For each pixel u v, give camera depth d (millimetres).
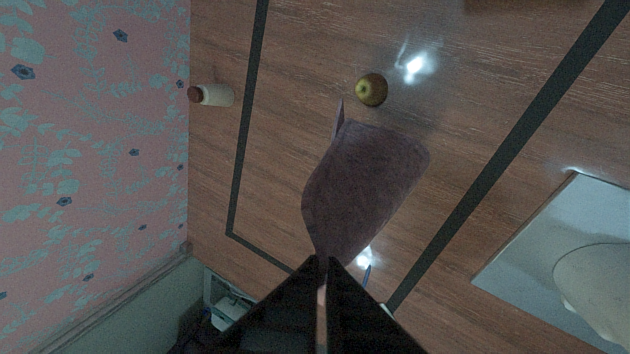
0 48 325
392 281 574
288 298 71
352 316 62
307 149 542
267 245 723
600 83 315
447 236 476
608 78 310
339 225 126
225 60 550
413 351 53
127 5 432
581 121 335
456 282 504
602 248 360
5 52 330
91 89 437
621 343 301
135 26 457
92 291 626
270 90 528
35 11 338
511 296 453
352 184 161
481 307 500
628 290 306
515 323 481
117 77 467
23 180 405
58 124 415
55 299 545
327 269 87
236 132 614
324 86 473
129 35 455
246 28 500
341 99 262
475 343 537
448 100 394
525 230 403
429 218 479
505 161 390
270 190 636
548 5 310
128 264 699
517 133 371
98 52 423
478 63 360
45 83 379
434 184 451
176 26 528
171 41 533
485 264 459
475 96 376
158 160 638
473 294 497
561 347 460
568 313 421
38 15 342
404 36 388
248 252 777
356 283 79
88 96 437
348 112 472
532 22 321
